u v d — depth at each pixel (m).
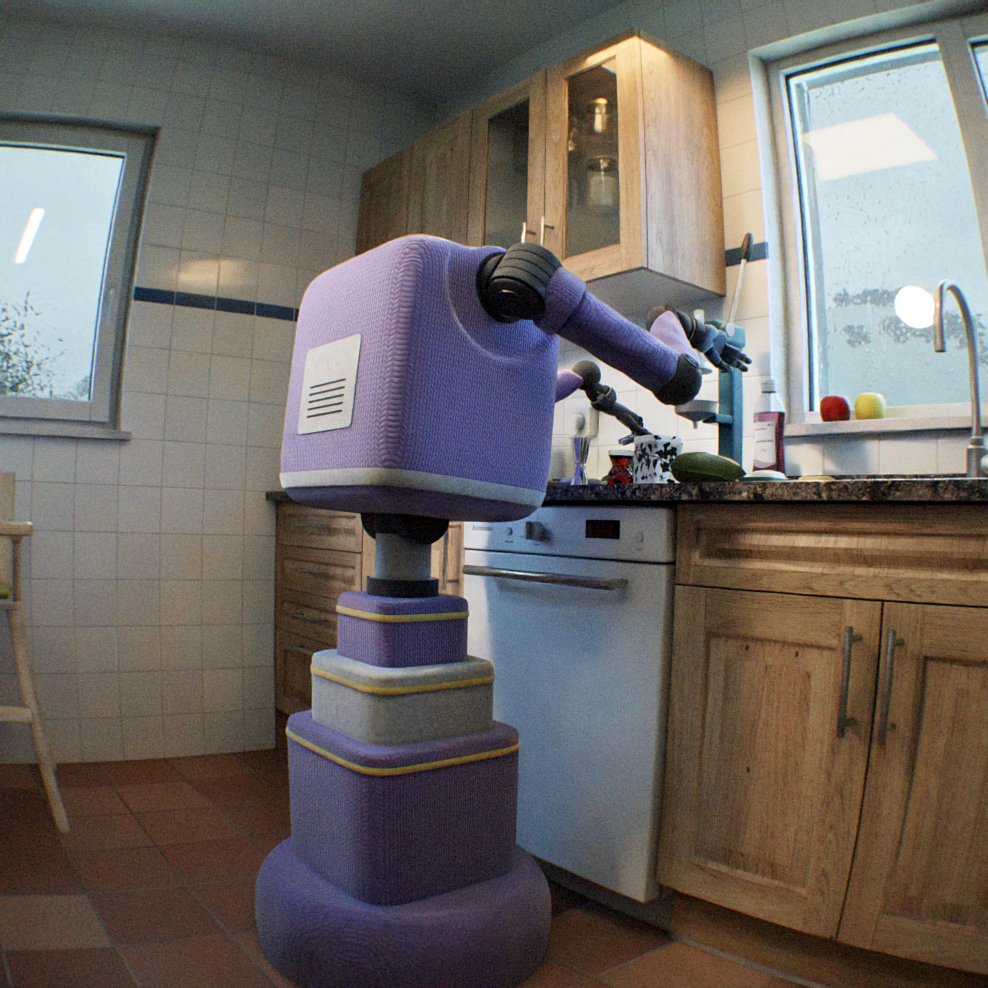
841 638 1.192
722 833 1.340
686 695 1.425
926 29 1.608
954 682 1.037
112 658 2.428
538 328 1.428
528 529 1.694
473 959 1.234
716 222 2.059
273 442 2.798
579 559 1.624
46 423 2.362
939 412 1.694
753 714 1.313
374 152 3.023
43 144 2.248
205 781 2.342
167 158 2.498
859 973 1.140
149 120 2.438
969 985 0.963
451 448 1.294
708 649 1.400
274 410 2.799
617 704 1.528
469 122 2.434
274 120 2.748
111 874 1.565
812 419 1.969
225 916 1.473
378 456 1.253
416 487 1.263
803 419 1.991
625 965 1.372
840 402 1.800
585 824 1.576
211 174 2.609
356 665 1.374
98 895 1.442
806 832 1.213
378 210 2.850
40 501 2.280
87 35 2.226
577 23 2.527
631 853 1.477
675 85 1.975
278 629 2.766
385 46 2.706
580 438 1.694
